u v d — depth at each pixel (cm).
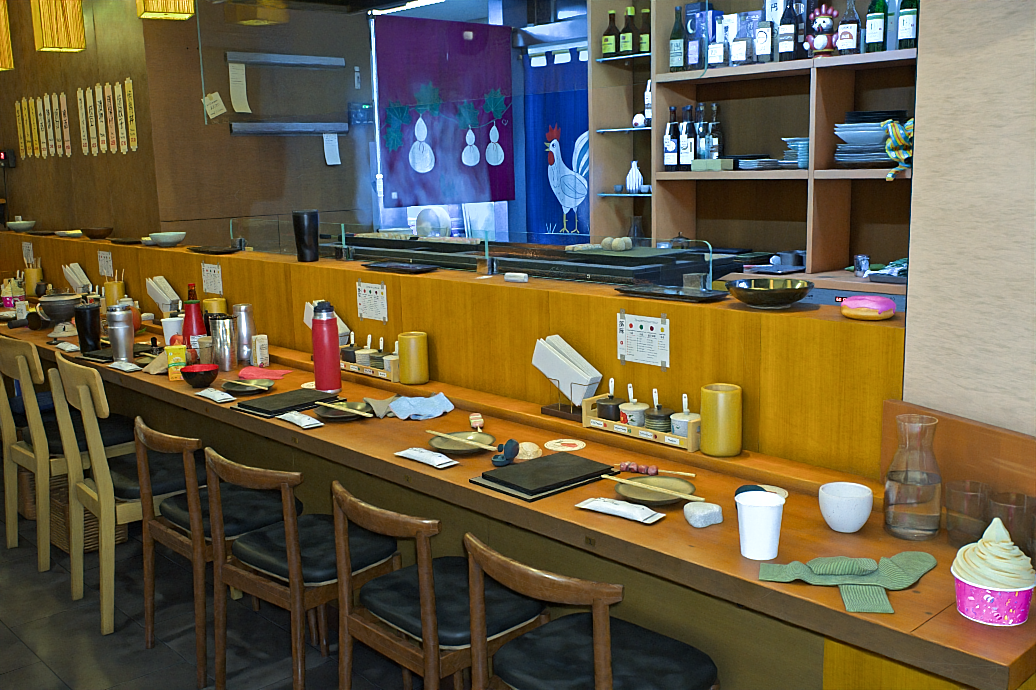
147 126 455.0
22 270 551.7
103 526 307.5
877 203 437.5
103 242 471.3
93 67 489.6
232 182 480.8
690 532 179.2
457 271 306.1
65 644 306.7
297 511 292.0
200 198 471.0
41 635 313.1
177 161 461.6
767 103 469.8
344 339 323.0
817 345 201.9
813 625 151.1
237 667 289.8
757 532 164.9
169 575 356.7
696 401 226.1
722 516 184.1
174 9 377.4
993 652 133.7
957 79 171.9
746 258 463.3
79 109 509.4
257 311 366.8
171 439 271.5
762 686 192.4
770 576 158.4
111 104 480.0
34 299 514.9
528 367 265.1
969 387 175.8
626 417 231.4
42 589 347.6
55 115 534.4
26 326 436.2
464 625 213.5
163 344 386.2
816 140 422.3
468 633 211.9
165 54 452.3
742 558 167.0
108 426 383.0
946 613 145.3
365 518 212.6
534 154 593.2
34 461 363.8
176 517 287.7
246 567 268.3
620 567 215.5
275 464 320.7
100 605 333.6
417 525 203.6
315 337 292.5
